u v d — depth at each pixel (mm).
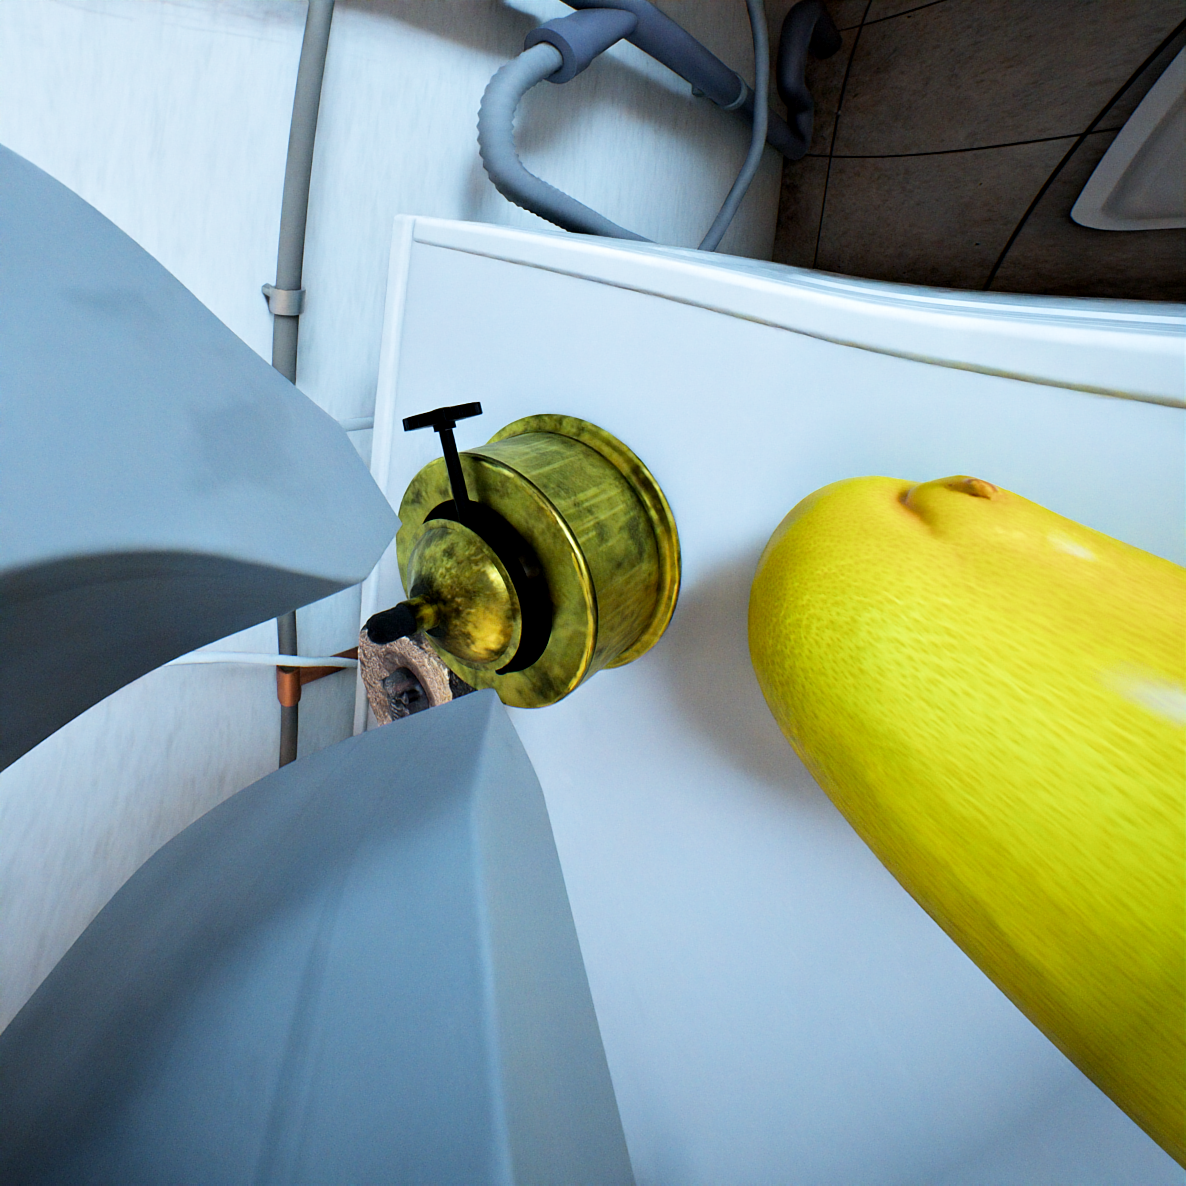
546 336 179
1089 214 566
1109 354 81
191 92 247
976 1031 105
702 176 594
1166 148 562
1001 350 86
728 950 133
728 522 126
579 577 120
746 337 125
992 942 67
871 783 69
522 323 187
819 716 72
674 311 142
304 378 326
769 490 118
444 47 336
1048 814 59
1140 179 566
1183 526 81
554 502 131
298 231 265
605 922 160
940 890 69
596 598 118
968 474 90
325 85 293
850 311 102
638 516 140
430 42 328
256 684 346
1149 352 80
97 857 301
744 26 622
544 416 176
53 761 269
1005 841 62
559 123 417
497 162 311
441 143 351
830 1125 124
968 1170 111
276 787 55
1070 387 83
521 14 370
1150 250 566
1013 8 620
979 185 623
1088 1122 100
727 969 134
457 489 146
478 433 205
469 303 208
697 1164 148
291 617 309
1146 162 564
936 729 63
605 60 440
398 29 312
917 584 65
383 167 329
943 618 63
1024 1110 104
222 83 256
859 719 67
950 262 638
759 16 427
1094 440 83
